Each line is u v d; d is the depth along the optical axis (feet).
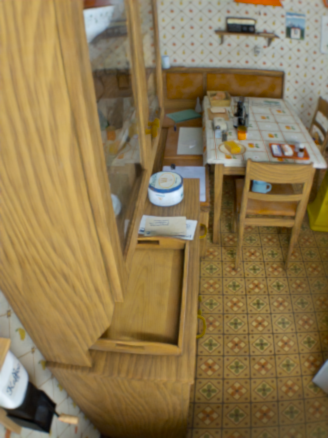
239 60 9.960
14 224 1.889
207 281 7.449
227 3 8.721
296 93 10.390
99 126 1.627
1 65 1.270
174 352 3.038
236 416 5.052
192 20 9.258
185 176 7.900
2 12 1.103
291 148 6.786
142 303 3.553
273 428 4.770
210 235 8.562
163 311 3.458
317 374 5.149
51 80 1.314
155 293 3.644
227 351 6.087
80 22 1.232
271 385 5.423
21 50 1.223
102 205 1.748
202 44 9.765
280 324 6.411
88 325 2.507
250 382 5.531
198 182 5.230
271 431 4.732
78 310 2.386
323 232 8.325
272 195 6.163
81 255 1.992
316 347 5.879
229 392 5.429
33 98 1.374
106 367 3.022
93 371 2.992
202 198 7.219
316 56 9.375
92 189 1.688
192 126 10.062
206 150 6.995
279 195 6.142
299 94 10.393
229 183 10.240
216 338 6.333
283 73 9.804
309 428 4.634
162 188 4.676
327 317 6.371
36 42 1.200
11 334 2.495
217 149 6.733
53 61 1.256
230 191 9.925
